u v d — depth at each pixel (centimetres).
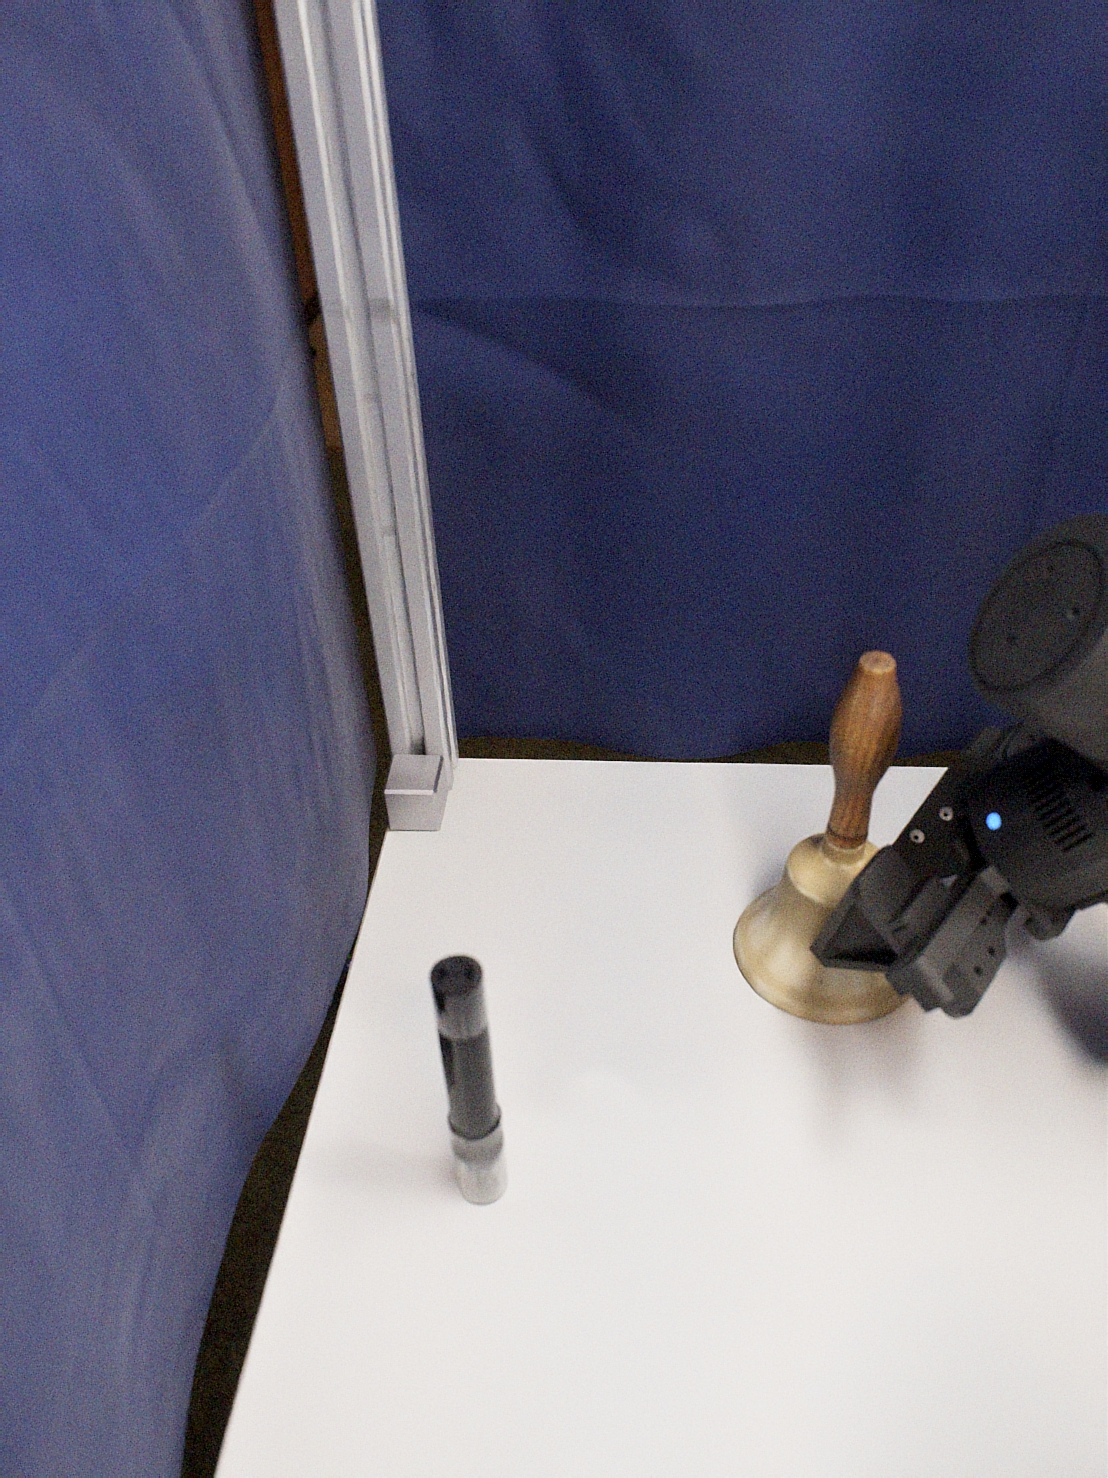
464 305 51.1
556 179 47.6
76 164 28.6
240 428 39.1
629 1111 47.1
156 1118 36.8
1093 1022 49.7
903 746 62.9
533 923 55.1
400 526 52.7
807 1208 43.7
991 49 43.2
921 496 54.1
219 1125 42.4
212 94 36.4
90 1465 30.2
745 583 57.3
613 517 56.1
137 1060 35.3
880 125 45.5
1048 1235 42.6
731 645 59.5
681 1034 49.9
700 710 61.9
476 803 61.7
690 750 63.6
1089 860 39.7
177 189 33.9
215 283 36.7
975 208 46.5
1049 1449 37.2
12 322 27.0
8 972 27.8
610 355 51.4
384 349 47.7
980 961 41.1
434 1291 41.8
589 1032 50.2
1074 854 39.9
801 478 54.5
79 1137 31.5
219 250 36.9
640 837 59.3
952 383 50.8
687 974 52.4
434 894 56.7
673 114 45.0
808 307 49.4
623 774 63.1
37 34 26.7
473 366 52.7
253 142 42.3
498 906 56.0
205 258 35.9
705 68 43.9
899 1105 47.0
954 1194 44.0
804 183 46.2
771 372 50.8
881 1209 43.6
